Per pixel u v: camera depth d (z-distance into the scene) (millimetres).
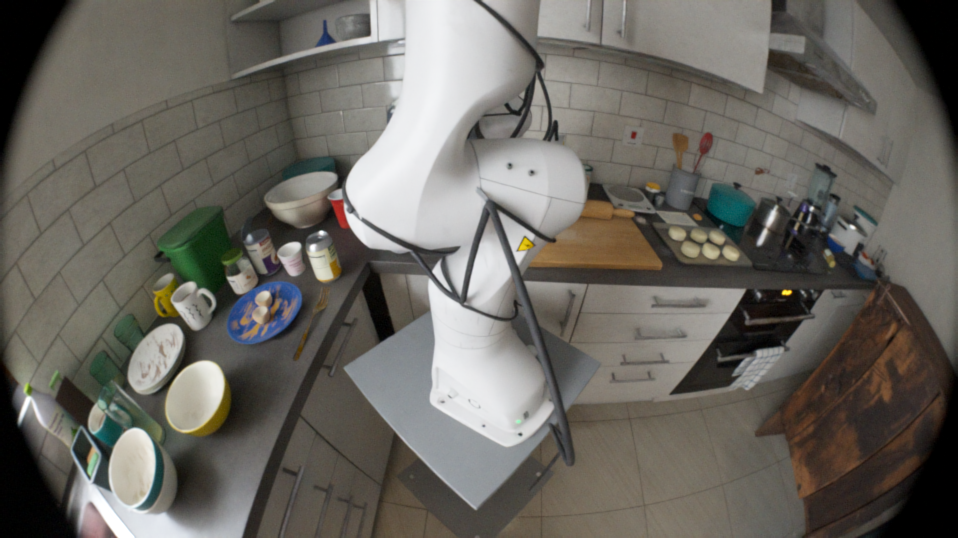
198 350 464
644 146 1071
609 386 1106
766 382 1251
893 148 419
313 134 1134
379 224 254
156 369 373
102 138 273
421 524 869
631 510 869
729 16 478
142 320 462
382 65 961
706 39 547
